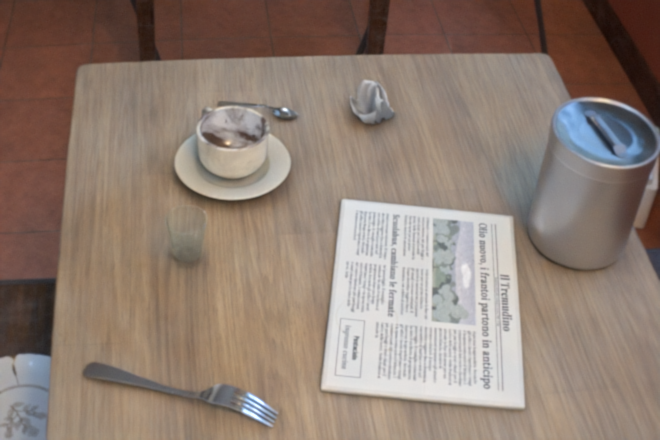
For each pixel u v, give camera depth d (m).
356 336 1.088
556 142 1.106
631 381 1.068
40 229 2.252
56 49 2.768
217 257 1.170
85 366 1.040
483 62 1.491
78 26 2.857
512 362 1.073
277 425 1.006
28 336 1.438
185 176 1.246
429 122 1.376
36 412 1.336
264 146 1.232
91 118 1.343
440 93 1.426
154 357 1.059
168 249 1.175
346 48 2.838
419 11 3.008
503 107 1.412
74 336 1.072
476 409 1.033
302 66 1.455
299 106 1.385
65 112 2.564
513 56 1.508
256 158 1.229
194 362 1.057
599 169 1.077
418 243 1.196
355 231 1.205
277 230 1.208
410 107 1.398
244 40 2.840
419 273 1.161
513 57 1.506
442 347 1.083
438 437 1.005
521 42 2.921
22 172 2.388
